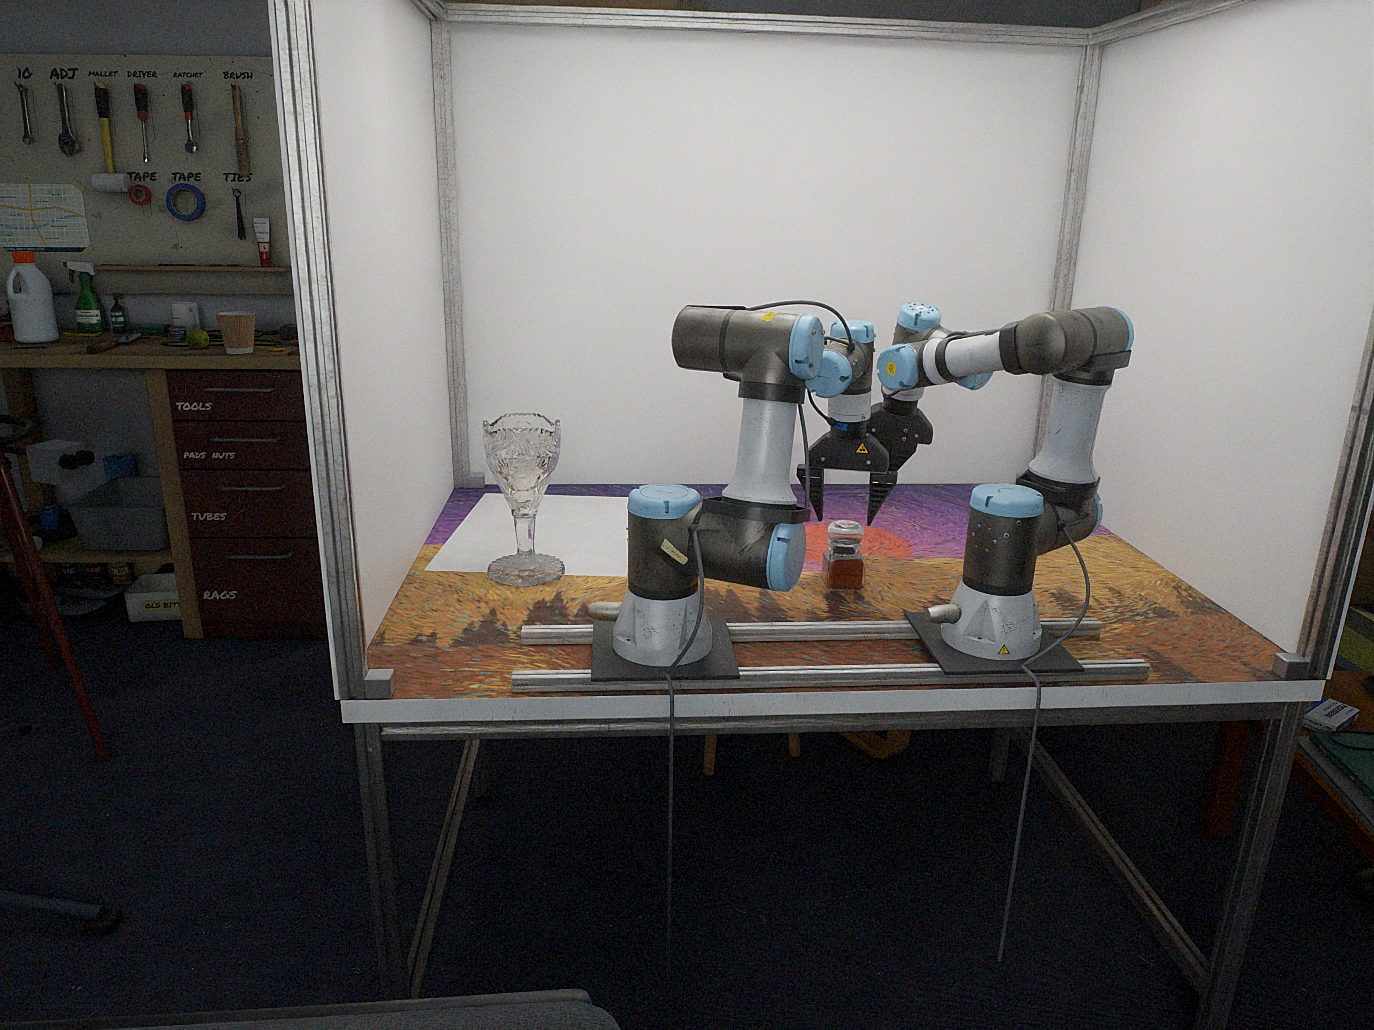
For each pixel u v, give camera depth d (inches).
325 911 73.69
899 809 87.90
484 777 86.49
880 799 89.33
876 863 80.63
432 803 87.25
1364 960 70.54
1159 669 50.53
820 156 74.27
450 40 69.84
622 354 77.70
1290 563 52.47
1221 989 56.14
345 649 45.16
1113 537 70.61
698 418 79.76
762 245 75.96
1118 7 120.25
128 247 121.82
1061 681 49.07
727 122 73.01
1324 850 82.93
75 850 79.51
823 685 48.01
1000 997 67.01
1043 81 73.82
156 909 73.27
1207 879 79.19
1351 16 47.47
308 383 41.23
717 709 47.42
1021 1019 65.18
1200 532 60.74
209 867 78.08
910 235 76.60
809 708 47.80
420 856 80.20
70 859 78.41
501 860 79.99
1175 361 63.39
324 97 43.37
